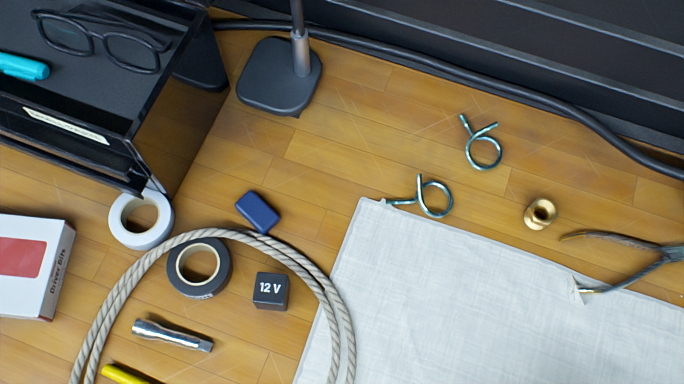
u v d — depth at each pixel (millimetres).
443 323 567
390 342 560
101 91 534
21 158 626
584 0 525
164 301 572
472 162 622
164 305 571
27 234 564
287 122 647
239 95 641
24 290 544
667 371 554
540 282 583
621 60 575
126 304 571
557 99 650
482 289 580
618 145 613
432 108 656
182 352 555
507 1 561
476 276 585
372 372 549
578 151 640
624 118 654
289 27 681
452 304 574
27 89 534
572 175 629
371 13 648
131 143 483
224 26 681
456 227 605
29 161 625
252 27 682
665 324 570
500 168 631
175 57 511
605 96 632
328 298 574
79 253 589
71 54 545
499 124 650
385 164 630
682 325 570
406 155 635
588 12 536
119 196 592
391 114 653
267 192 616
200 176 622
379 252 593
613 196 621
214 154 631
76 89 535
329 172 626
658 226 609
